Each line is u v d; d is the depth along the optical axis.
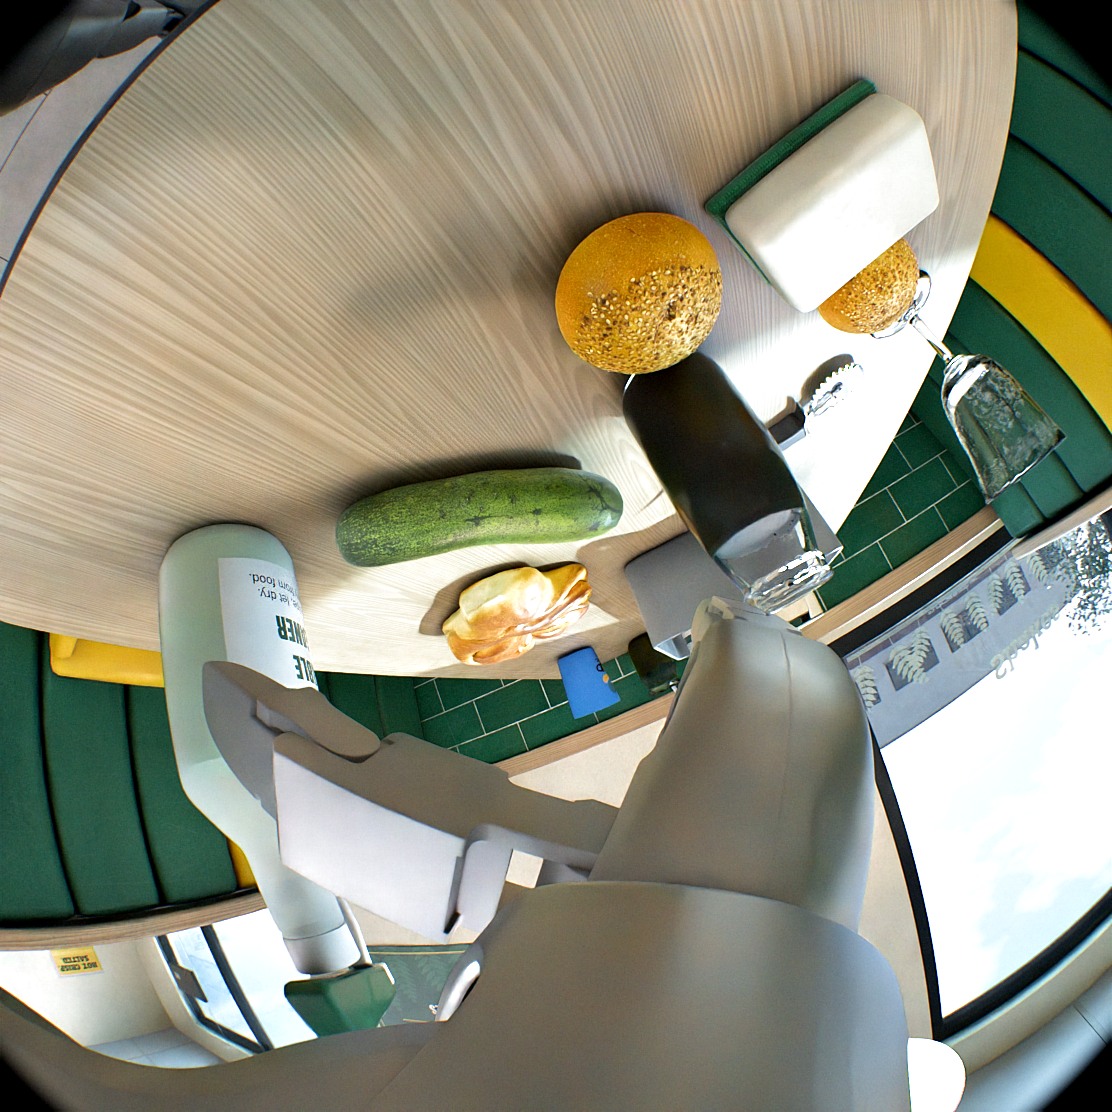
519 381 0.210
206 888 0.503
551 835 0.061
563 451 0.277
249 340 0.132
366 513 0.223
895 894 0.714
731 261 0.177
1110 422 0.321
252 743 0.074
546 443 0.263
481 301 0.162
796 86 0.090
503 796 0.069
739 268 0.182
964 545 0.836
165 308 0.102
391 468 0.231
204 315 0.113
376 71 0.068
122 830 0.417
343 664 0.464
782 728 0.058
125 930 0.316
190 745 0.154
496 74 0.080
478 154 0.105
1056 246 0.250
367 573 0.316
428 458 0.236
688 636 0.666
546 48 0.075
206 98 0.051
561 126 0.103
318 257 0.117
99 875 0.339
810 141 0.108
